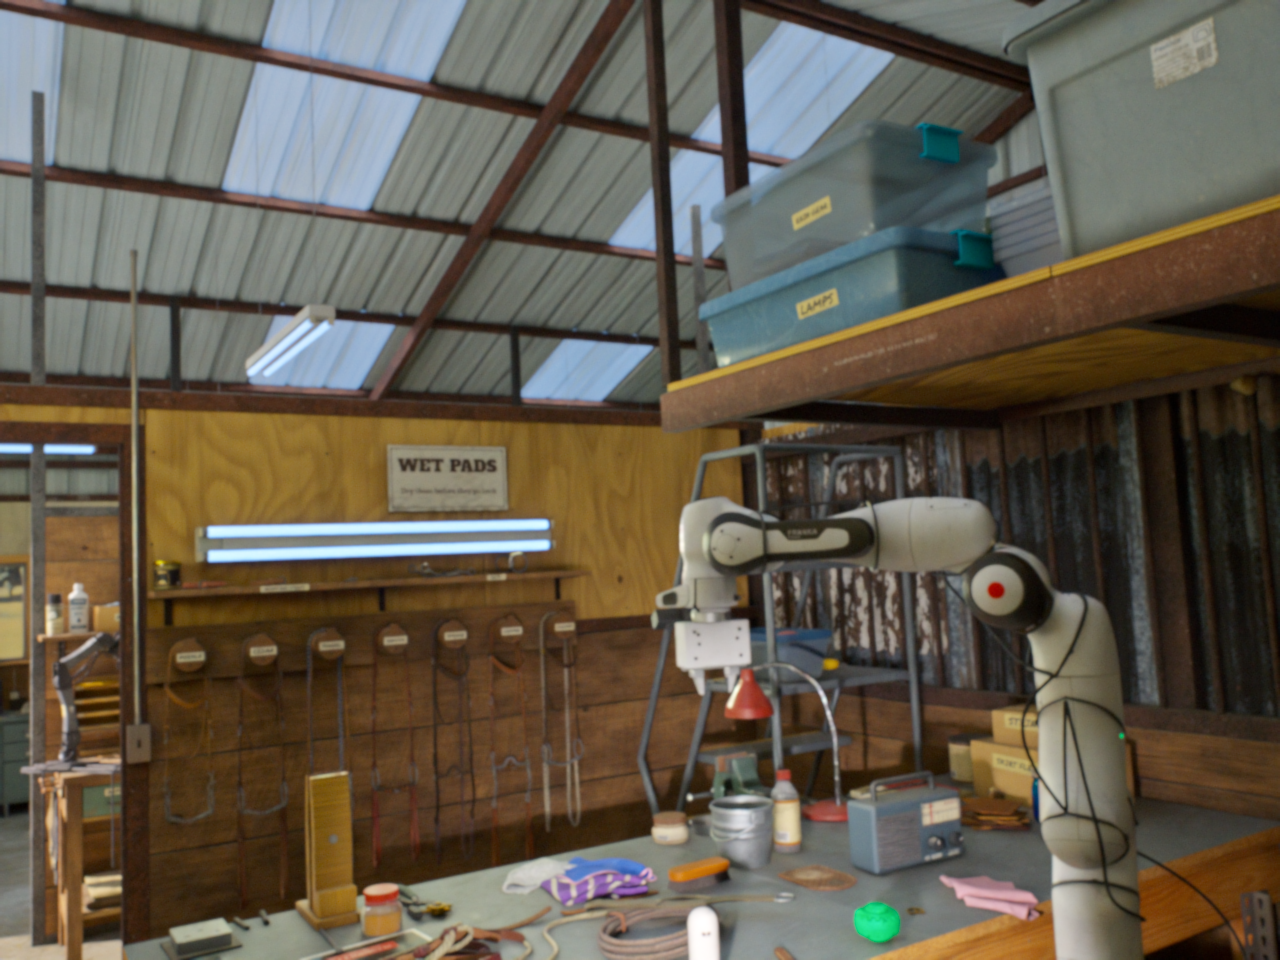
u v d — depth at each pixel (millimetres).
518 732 3925
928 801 2433
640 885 2348
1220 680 2828
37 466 5211
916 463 3843
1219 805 2808
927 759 3678
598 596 4158
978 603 1443
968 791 3070
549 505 4082
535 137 6417
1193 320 1940
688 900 2161
